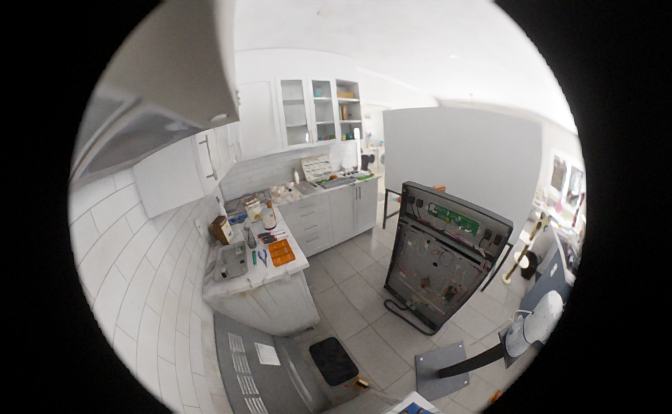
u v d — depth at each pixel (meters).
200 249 0.719
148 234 0.281
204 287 0.569
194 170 0.383
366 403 0.232
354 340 0.954
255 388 0.273
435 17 0.340
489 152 0.738
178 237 0.508
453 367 0.323
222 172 0.716
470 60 0.727
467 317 0.761
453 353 0.510
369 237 2.280
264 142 1.481
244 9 0.332
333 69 1.502
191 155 0.361
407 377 0.503
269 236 0.960
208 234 0.932
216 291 0.562
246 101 1.219
